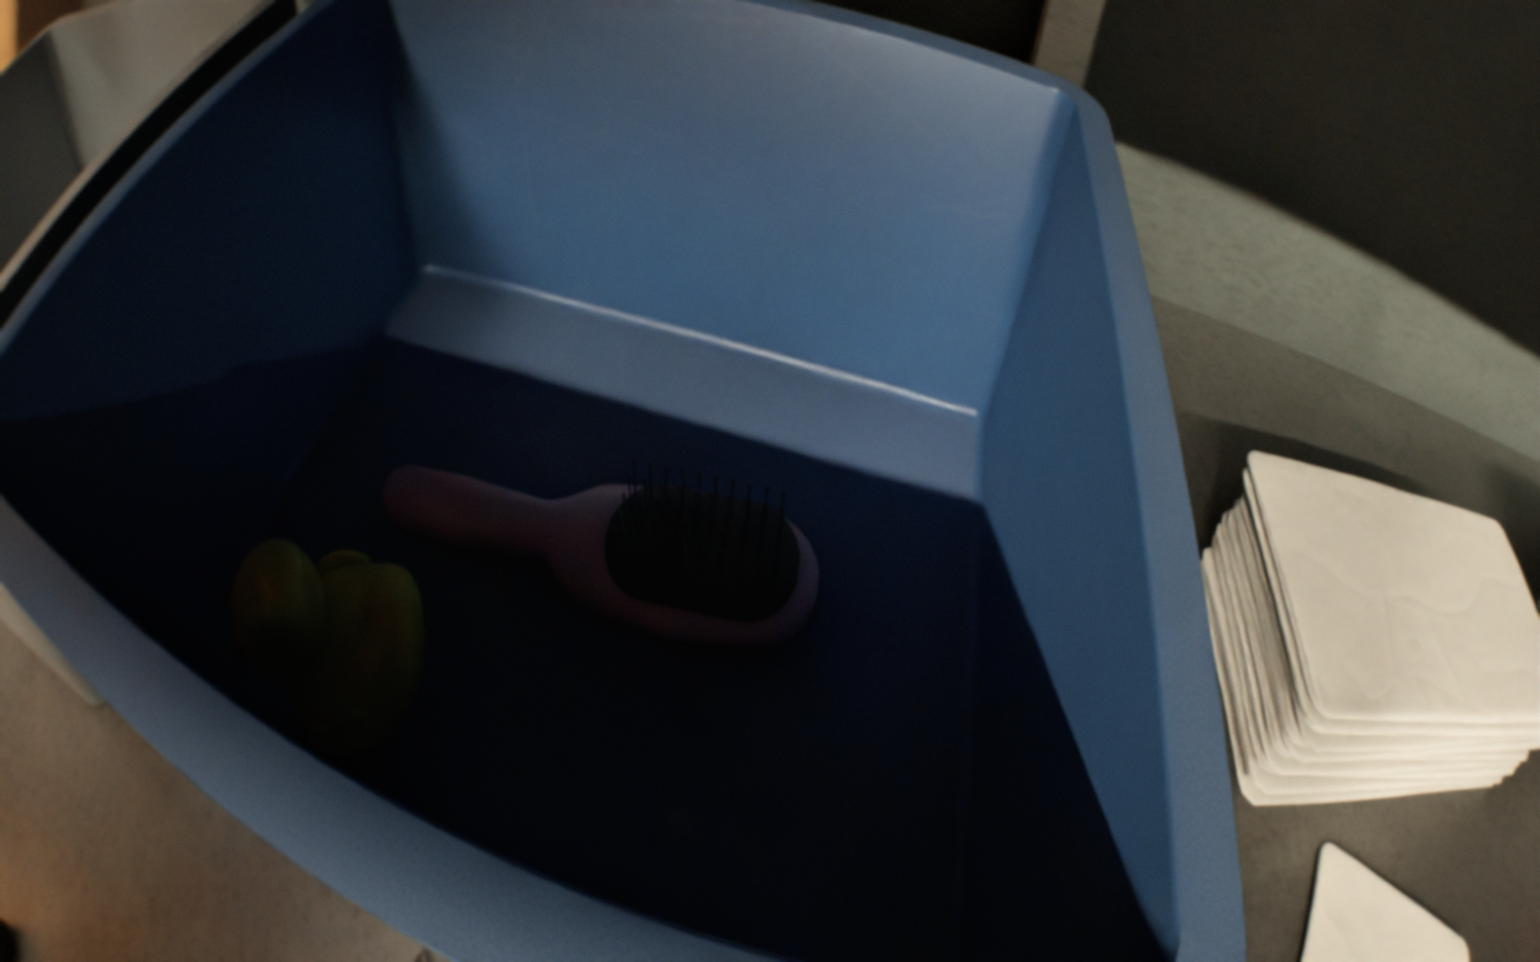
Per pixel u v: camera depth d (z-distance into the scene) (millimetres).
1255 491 338
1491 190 480
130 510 170
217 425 224
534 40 305
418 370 347
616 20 299
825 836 272
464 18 295
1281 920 289
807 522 356
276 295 255
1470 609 323
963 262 365
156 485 186
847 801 282
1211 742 135
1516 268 518
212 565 227
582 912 93
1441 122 457
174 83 190
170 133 170
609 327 399
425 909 85
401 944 202
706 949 96
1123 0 448
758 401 393
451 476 298
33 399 112
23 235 236
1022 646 254
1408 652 294
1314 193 515
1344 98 463
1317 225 531
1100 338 220
